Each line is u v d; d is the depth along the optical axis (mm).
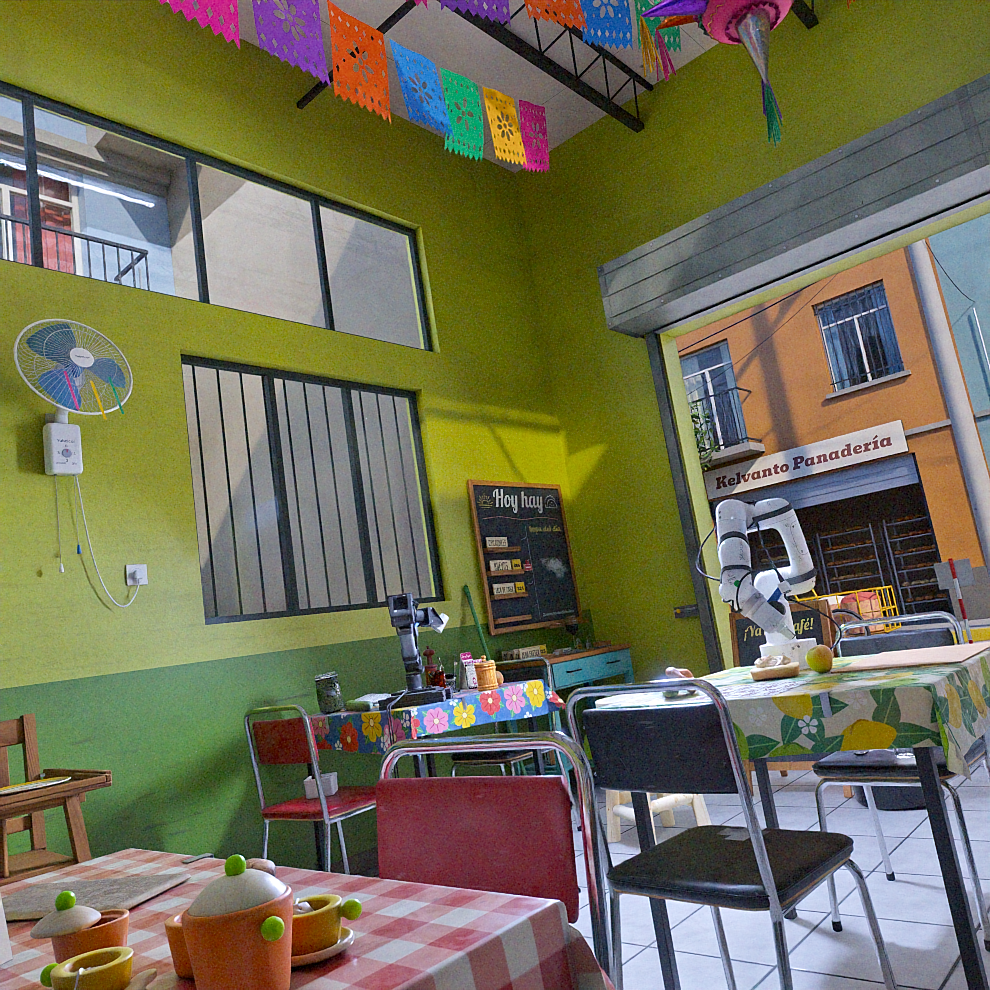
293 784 3628
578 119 5567
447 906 703
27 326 3046
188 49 4125
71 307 3380
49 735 2959
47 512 3129
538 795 1039
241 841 3395
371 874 3716
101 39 3770
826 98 4574
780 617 2118
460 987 577
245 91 4339
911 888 2573
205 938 534
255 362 4013
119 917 671
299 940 614
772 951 2276
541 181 5928
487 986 593
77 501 3220
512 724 4665
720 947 1938
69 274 3405
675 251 4730
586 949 668
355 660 4026
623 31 3243
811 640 2303
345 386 4464
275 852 3494
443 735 4334
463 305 5288
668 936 2000
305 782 3210
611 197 5519
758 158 4831
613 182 5511
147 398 3535
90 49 3716
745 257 4437
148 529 3406
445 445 4860
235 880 560
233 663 3549
